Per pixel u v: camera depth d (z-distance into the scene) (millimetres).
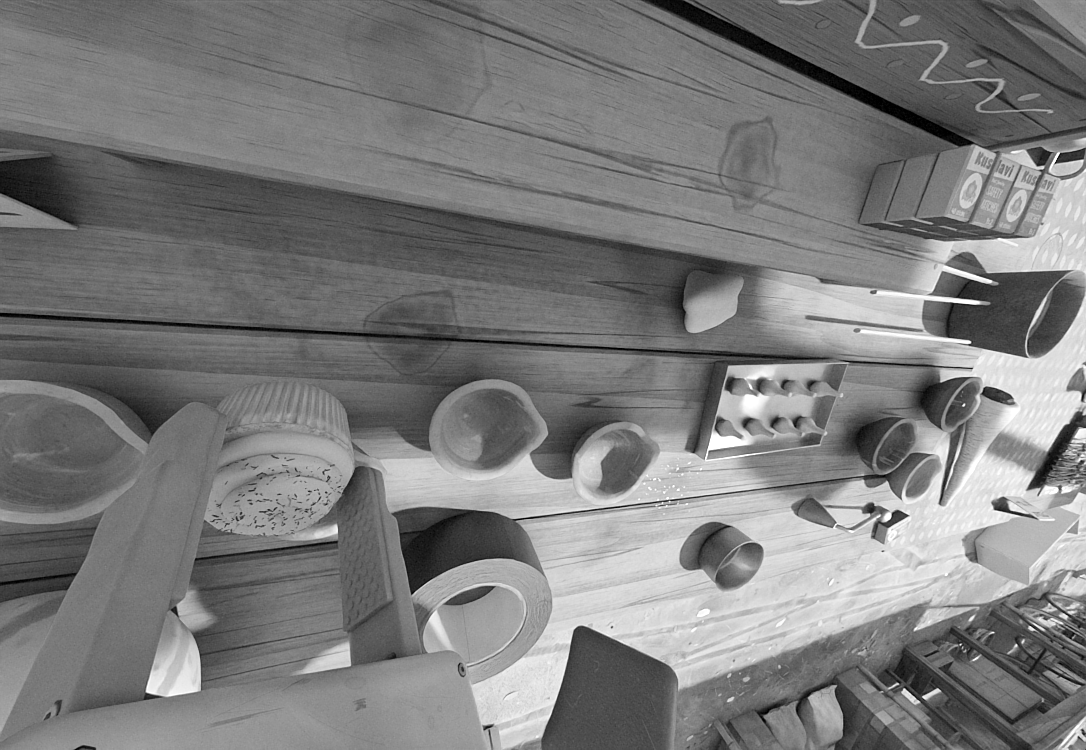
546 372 272
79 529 204
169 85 113
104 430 189
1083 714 2806
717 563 378
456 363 247
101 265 174
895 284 258
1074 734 2848
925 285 270
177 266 183
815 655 2646
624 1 147
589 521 334
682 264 282
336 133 130
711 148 179
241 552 244
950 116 212
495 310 244
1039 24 133
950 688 2960
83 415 185
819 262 227
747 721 2502
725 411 345
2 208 145
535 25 139
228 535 232
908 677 3268
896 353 413
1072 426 667
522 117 148
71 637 70
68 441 186
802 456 414
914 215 202
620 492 294
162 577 79
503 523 286
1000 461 606
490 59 138
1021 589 3942
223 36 113
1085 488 892
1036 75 171
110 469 189
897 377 428
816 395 370
